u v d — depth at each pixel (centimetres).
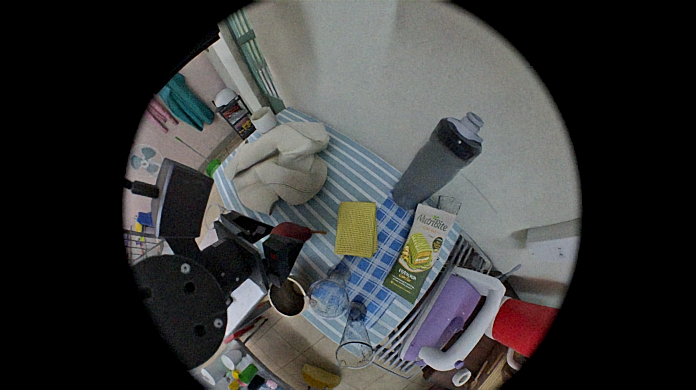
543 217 8.8
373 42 10.7
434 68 9.7
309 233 24.0
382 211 28.3
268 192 26.6
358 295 23.6
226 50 31.9
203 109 77.1
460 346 11.2
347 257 25.7
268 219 28.1
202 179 5.1
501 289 12.9
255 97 84.2
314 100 32.0
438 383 14.4
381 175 31.1
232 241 10.9
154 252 56.1
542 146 5.4
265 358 70.3
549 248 7.3
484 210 20.2
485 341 17.1
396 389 60.3
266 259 13.4
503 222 17.3
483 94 8.0
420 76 12.0
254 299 23.0
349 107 26.8
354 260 25.5
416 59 10.1
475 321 12.7
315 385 55.0
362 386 63.9
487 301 13.5
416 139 22.2
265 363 68.0
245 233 12.1
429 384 58.5
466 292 18.5
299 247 21.6
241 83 63.4
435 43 6.8
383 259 25.6
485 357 14.8
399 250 26.0
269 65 26.0
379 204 29.0
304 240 23.4
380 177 30.9
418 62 10.3
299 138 23.1
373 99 20.9
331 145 33.8
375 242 25.3
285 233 20.7
